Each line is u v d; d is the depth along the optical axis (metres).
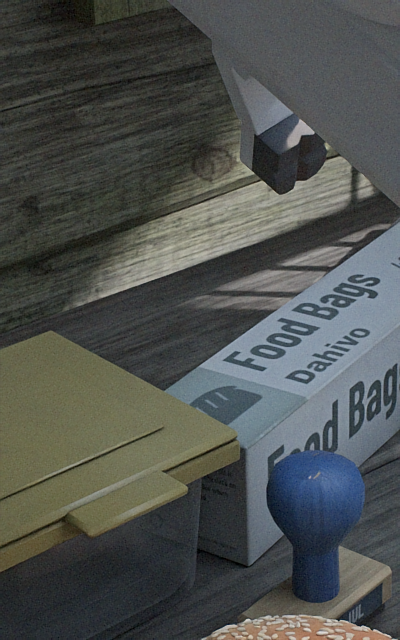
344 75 0.356
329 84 0.363
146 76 0.834
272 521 0.610
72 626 0.577
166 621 0.577
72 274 0.851
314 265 0.843
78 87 0.811
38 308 0.844
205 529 0.609
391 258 0.722
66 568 0.609
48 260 0.840
